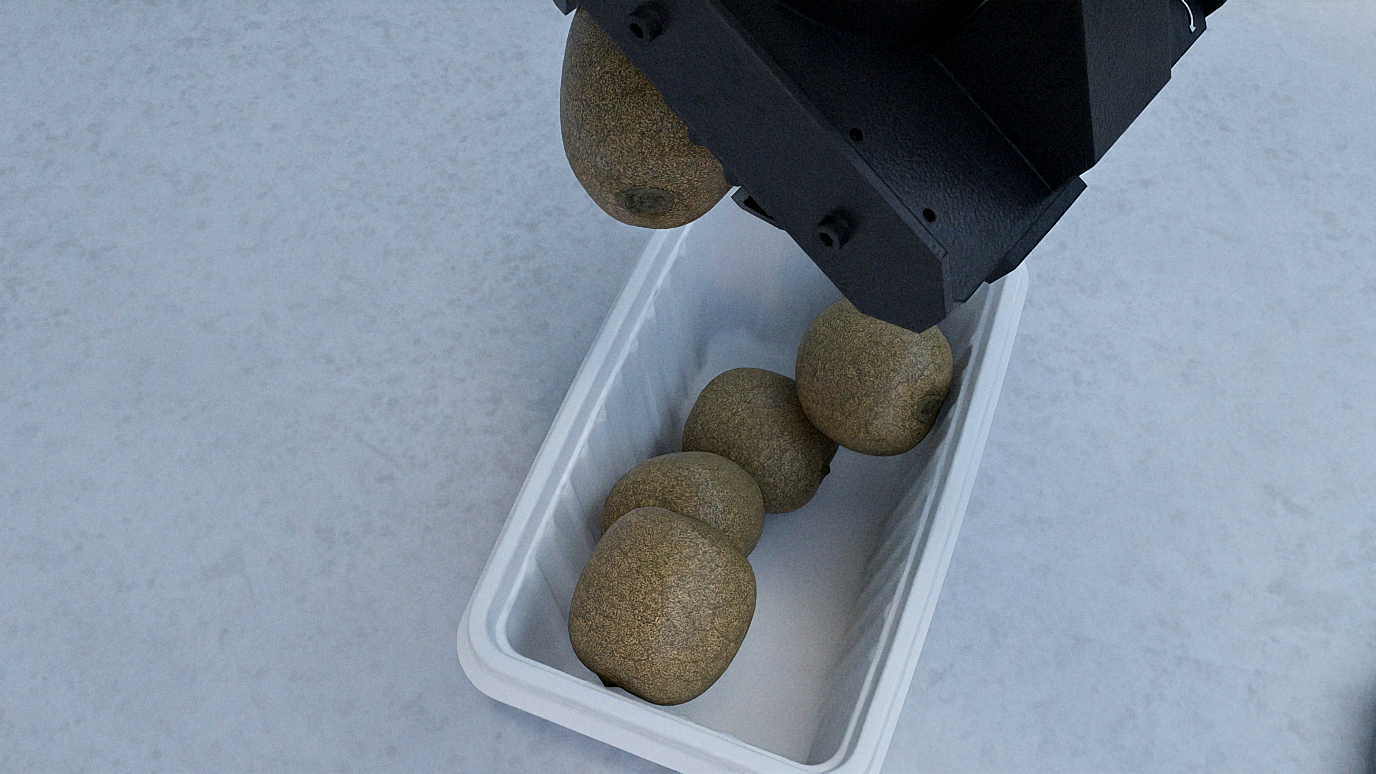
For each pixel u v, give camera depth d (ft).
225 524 1.401
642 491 1.197
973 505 1.416
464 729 1.291
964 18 0.622
